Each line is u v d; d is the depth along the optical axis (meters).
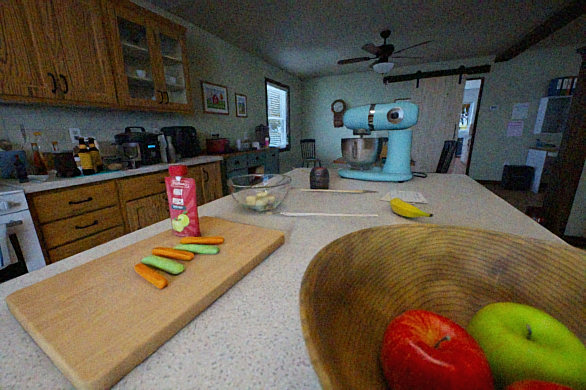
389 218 0.623
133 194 1.705
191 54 2.817
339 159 3.237
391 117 1.015
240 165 3.128
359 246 0.276
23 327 0.289
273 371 0.232
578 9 2.408
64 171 1.378
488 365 0.170
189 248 0.420
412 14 2.717
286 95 5.326
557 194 2.314
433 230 0.292
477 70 4.445
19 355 0.255
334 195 0.859
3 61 1.285
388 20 2.850
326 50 3.849
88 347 0.238
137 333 0.254
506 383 0.179
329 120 5.852
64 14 1.498
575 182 2.180
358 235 0.279
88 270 0.376
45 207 1.274
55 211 1.313
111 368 0.217
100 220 1.524
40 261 1.244
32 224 1.204
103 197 1.528
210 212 0.709
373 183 1.035
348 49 3.831
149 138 1.834
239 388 0.217
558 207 2.283
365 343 0.225
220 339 0.269
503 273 0.263
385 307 0.265
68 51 1.533
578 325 0.217
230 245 0.448
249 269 0.396
